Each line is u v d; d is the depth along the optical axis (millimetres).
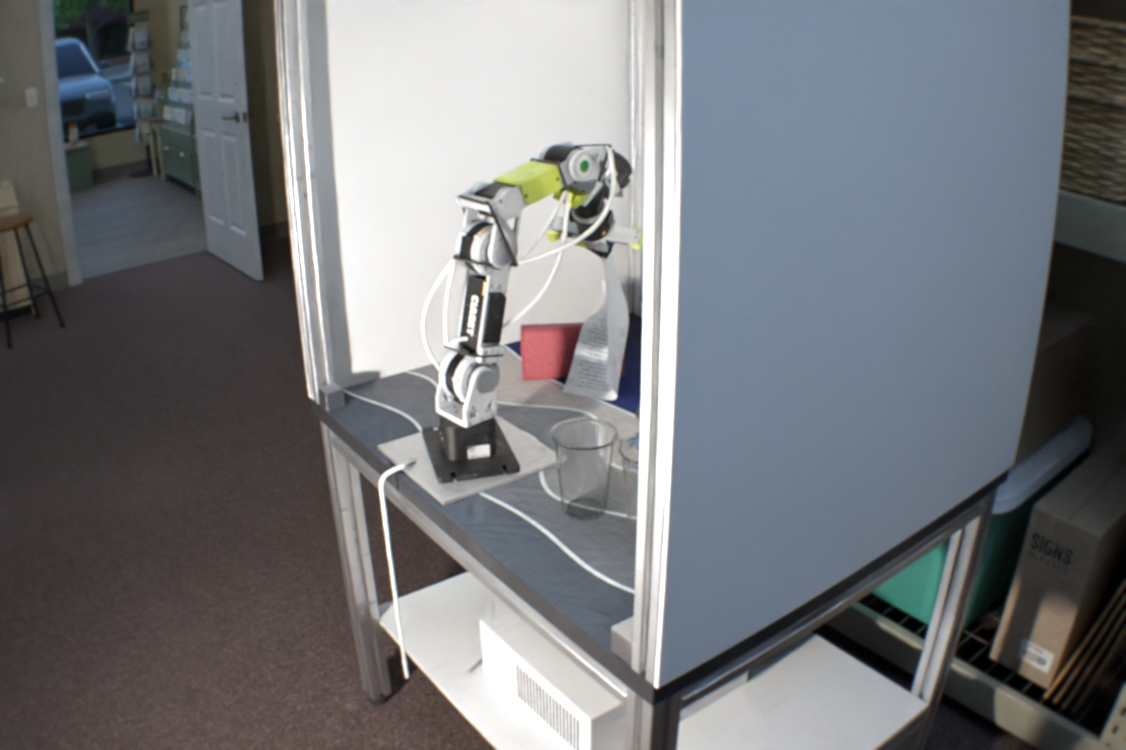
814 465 1016
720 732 1574
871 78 870
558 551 1237
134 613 2250
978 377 1214
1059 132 1175
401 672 2085
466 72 1679
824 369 968
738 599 1013
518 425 1590
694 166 764
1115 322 2072
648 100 763
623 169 1503
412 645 1824
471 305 1408
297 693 2003
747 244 833
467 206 1366
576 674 1548
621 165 1500
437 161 1708
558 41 1773
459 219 1779
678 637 968
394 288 1743
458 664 1770
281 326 4291
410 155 1671
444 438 1447
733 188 800
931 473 1211
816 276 910
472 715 1634
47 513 2703
